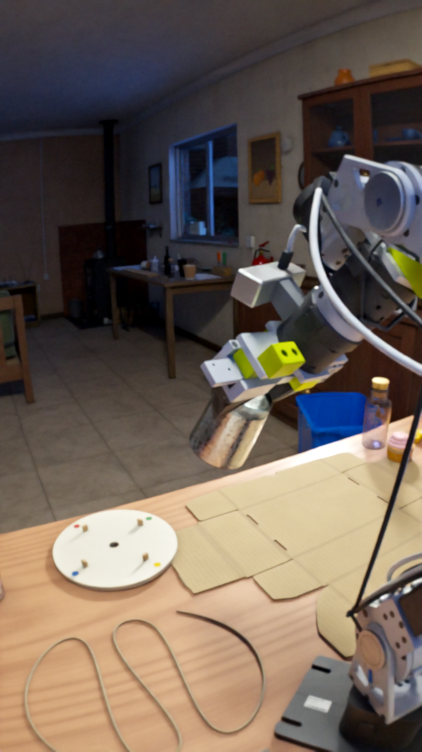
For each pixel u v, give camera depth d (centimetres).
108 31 245.7
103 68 324.8
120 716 43.4
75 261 628.7
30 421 310.2
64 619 57.9
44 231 596.0
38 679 47.4
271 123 315.1
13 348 340.9
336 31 233.1
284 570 67.6
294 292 42.1
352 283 36.2
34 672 48.4
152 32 255.6
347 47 231.0
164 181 494.4
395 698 36.0
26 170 557.3
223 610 60.6
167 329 373.7
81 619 58.2
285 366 37.3
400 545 70.9
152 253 558.0
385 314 36.9
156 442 280.5
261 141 329.1
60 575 66.6
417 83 172.0
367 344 221.4
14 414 321.7
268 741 40.2
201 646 54.3
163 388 366.2
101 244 638.9
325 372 43.9
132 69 336.1
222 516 81.6
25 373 333.2
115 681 48.4
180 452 268.5
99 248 578.9
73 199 601.0
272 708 44.6
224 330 436.5
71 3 194.0
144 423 306.2
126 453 267.8
